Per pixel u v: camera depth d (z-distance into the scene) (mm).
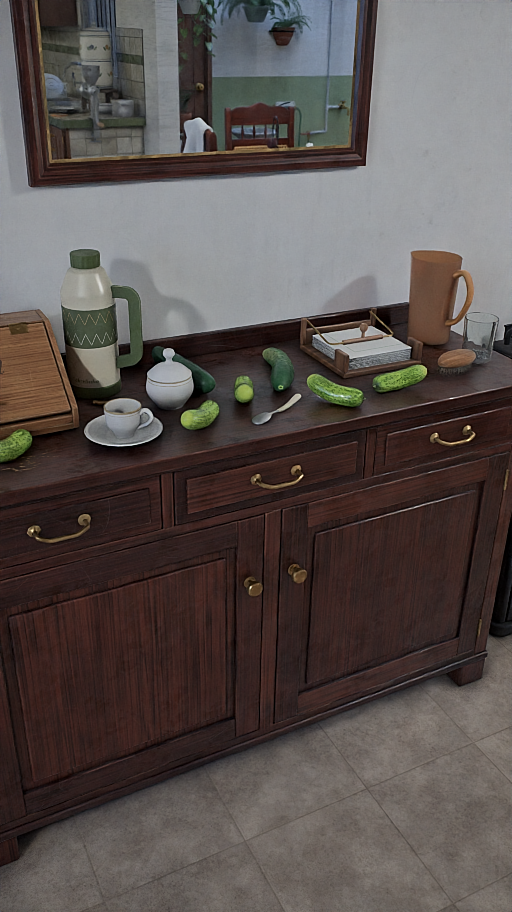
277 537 1632
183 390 1554
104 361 1591
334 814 1795
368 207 1911
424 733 2004
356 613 1838
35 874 1656
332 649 1853
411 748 1962
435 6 1774
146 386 1571
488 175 2029
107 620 1527
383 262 1996
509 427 1805
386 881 1657
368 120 1787
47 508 1368
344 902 1616
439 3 1775
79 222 1624
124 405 1477
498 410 1760
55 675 1527
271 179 1771
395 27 1753
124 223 1666
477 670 2145
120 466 1380
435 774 1895
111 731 1651
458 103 1903
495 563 1992
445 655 2057
